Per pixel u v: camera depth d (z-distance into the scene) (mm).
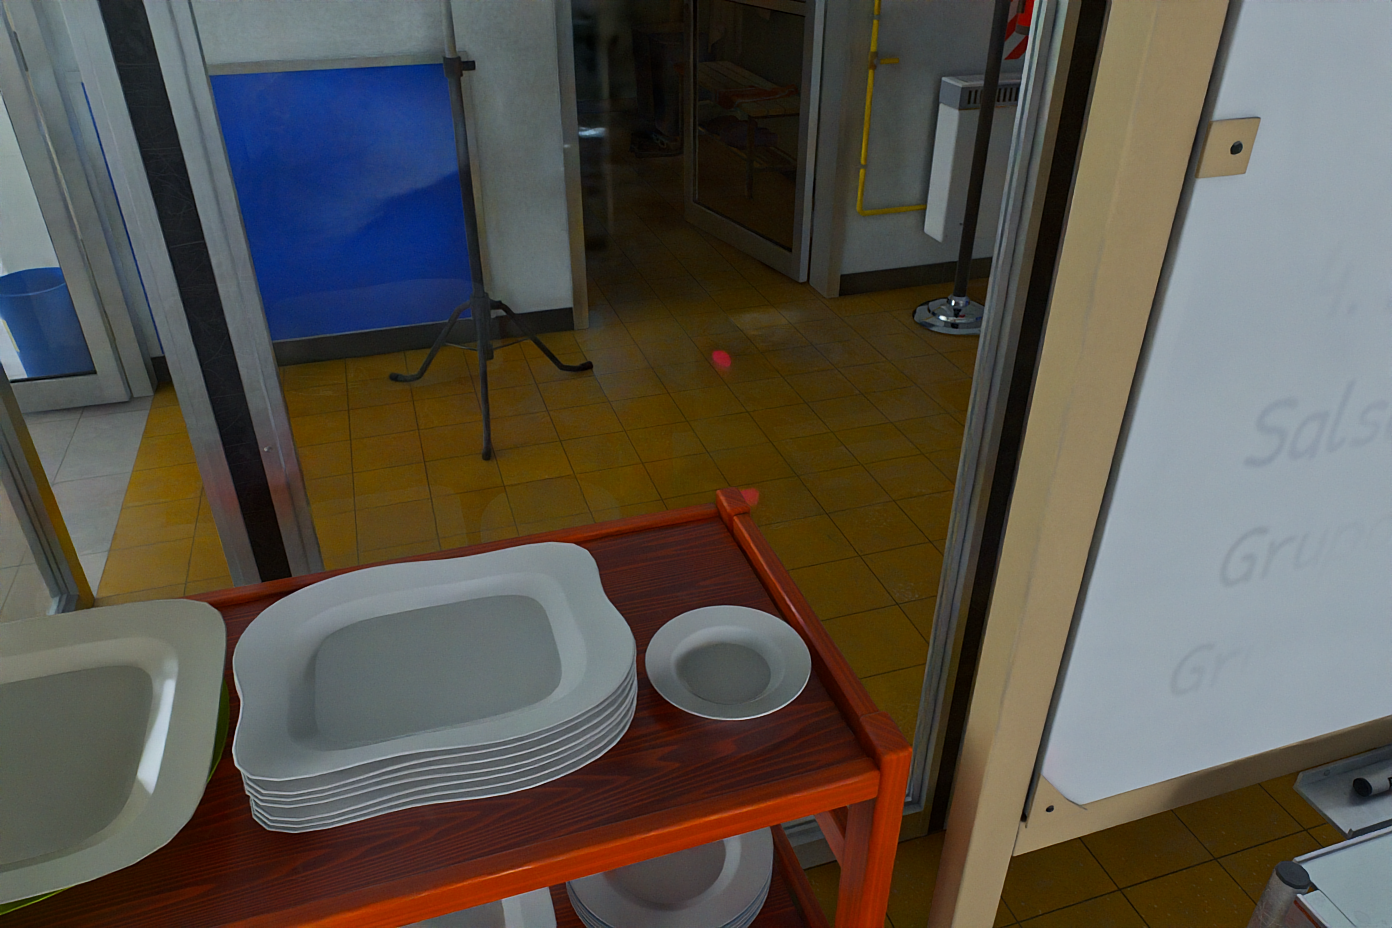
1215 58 520
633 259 4364
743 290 4056
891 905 1687
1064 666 733
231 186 943
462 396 3265
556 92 3286
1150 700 781
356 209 3264
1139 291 575
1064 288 589
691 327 3740
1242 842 1795
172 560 2508
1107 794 830
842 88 3572
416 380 3364
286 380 3363
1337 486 718
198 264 953
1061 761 785
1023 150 1186
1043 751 777
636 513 2688
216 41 2923
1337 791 922
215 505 1096
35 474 2138
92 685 886
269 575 1142
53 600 2264
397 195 3282
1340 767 933
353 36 3025
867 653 2218
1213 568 721
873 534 2605
